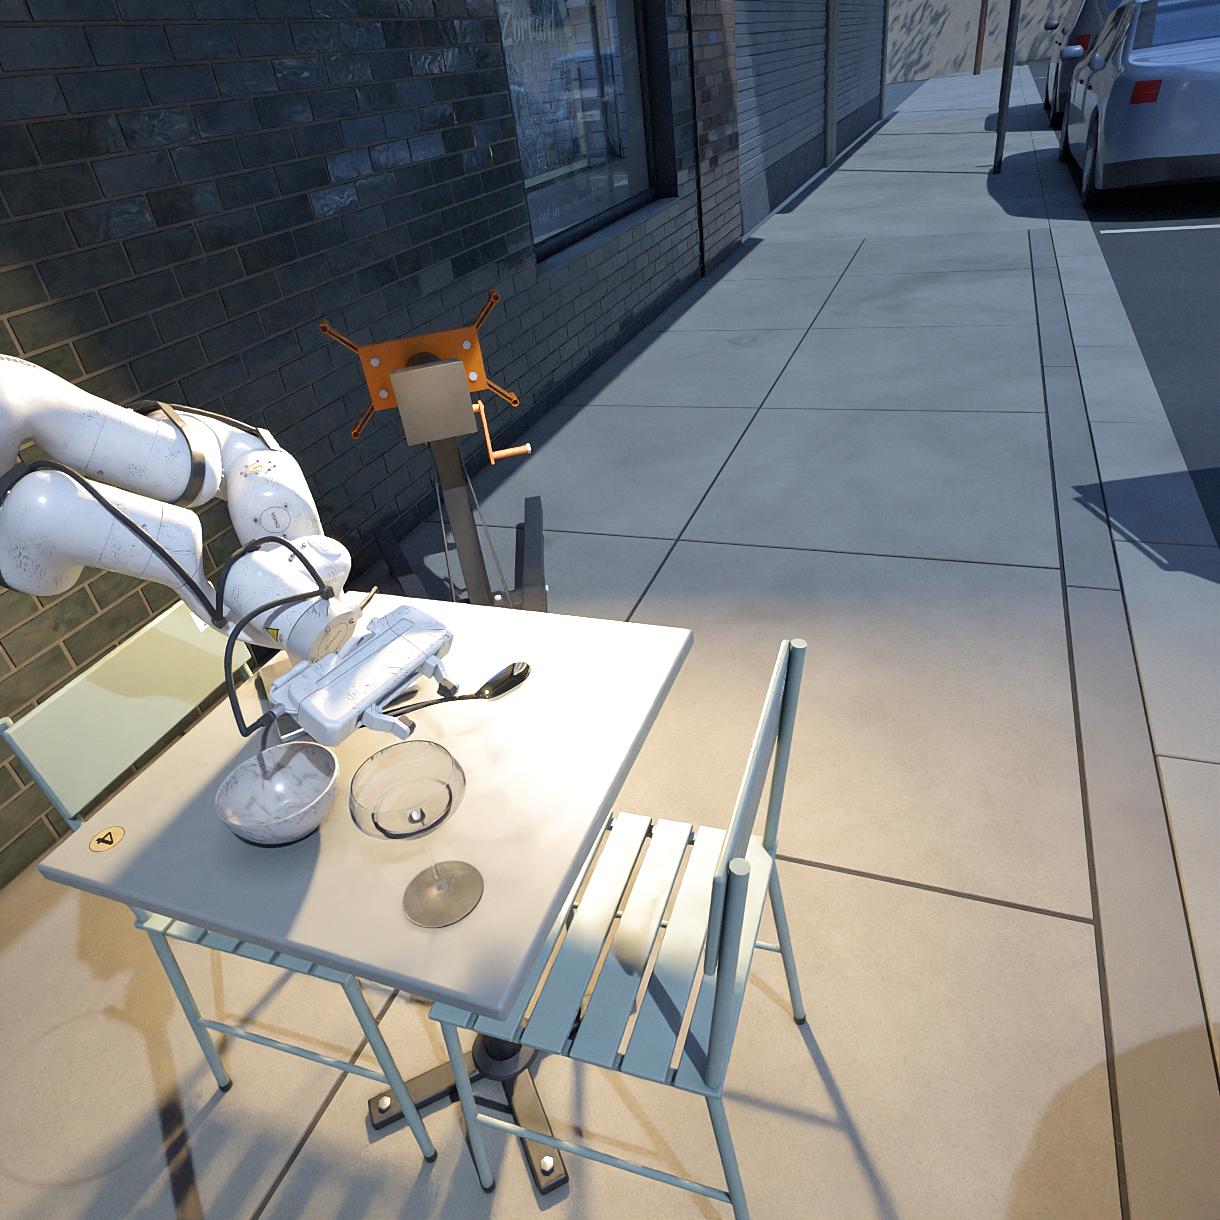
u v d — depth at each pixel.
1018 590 2.472
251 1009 1.607
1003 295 5.058
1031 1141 1.265
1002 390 3.788
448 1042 1.086
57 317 1.921
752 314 5.358
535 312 4.016
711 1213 1.235
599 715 1.056
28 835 1.983
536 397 4.116
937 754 1.956
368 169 2.832
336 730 0.820
